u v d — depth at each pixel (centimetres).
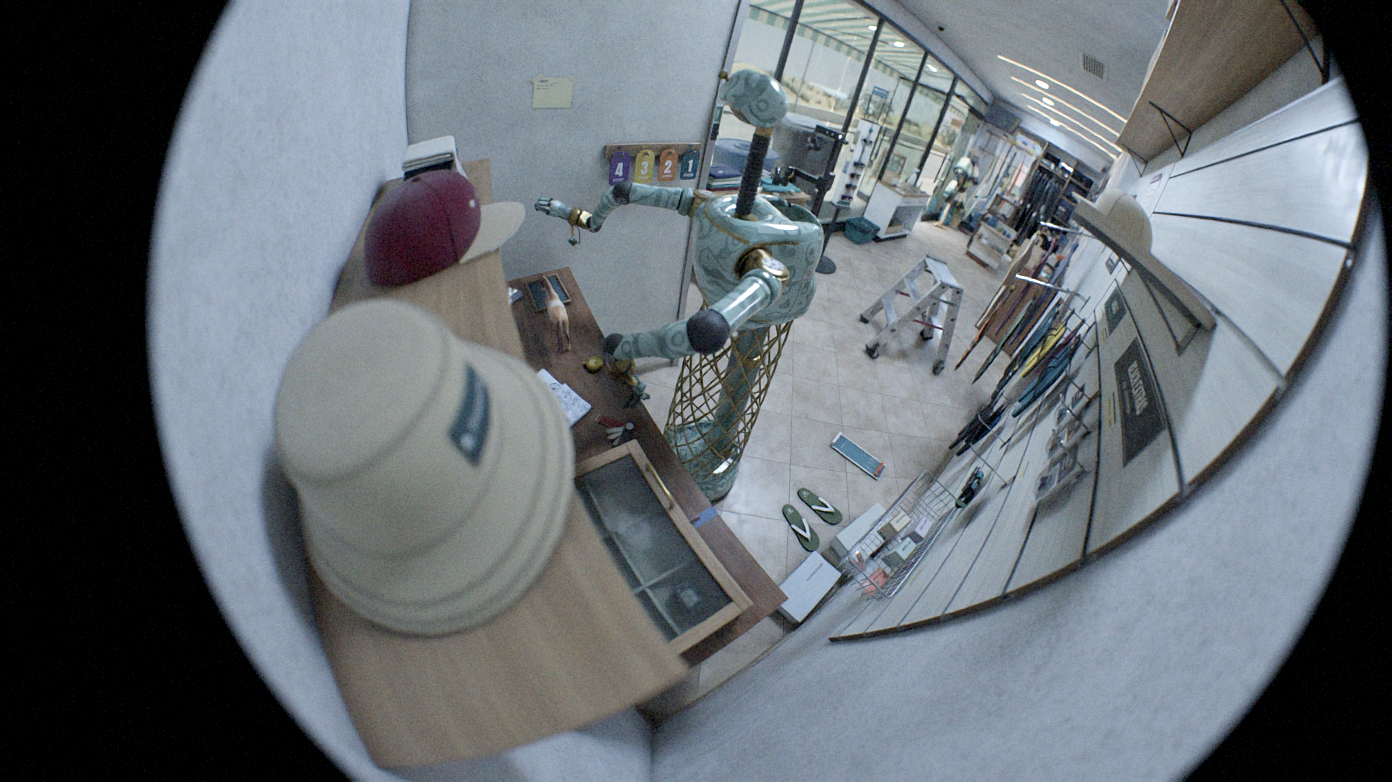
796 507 163.8
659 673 13.4
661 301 175.9
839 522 161.5
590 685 11.4
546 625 13.4
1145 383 36.3
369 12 17.9
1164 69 38.2
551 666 11.4
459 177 33.4
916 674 32.6
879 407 232.0
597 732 32.9
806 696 47.2
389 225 25.1
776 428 199.6
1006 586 35.0
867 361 266.5
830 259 378.5
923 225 601.1
